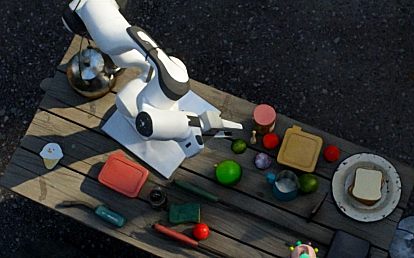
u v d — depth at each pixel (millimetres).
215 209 2696
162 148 2758
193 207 2674
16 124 3615
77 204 2700
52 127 2813
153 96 2125
